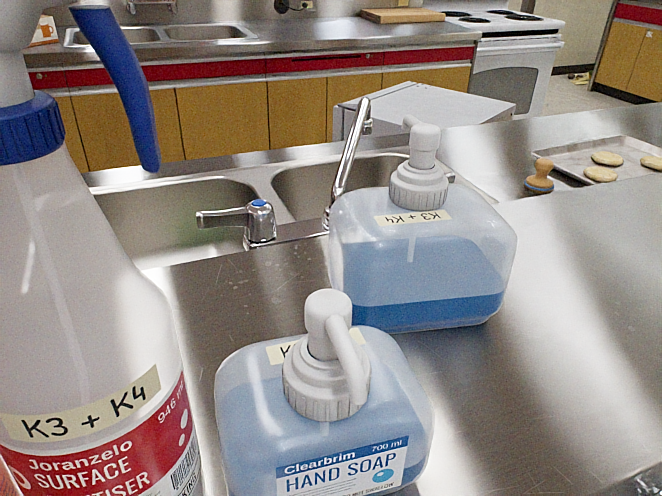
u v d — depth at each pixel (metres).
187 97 2.300
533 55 3.135
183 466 0.255
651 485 0.360
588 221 0.627
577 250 0.568
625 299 0.494
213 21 2.735
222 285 0.495
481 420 0.366
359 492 0.290
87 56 2.045
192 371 0.399
